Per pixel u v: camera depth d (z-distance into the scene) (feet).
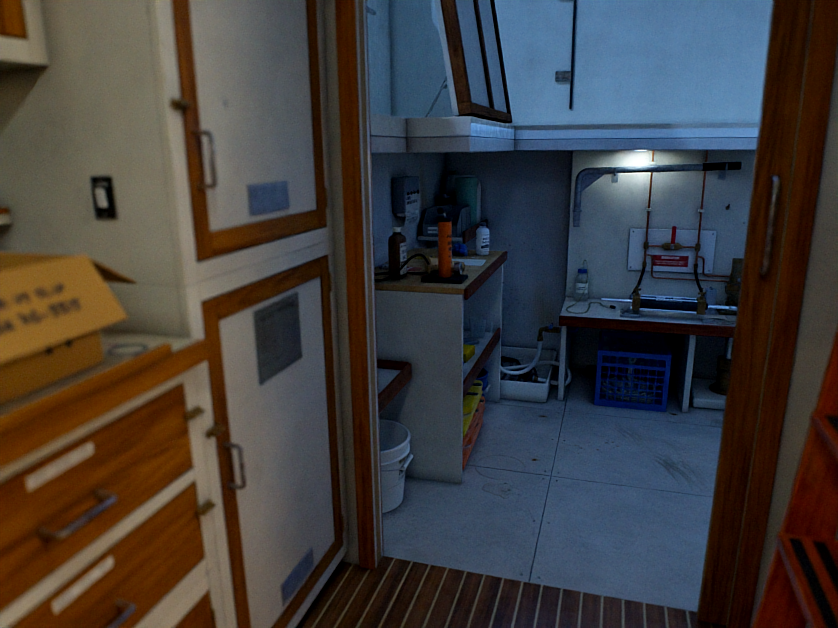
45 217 3.657
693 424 9.178
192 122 3.435
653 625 5.304
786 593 3.926
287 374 4.705
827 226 4.236
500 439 8.784
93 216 3.551
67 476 2.766
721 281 9.894
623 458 8.197
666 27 9.950
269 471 4.536
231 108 3.796
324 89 4.947
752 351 4.634
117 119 3.342
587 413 9.611
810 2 3.983
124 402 2.937
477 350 8.902
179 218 3.388
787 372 4.513
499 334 9.629
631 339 11.182
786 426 4.647
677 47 9.977
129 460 3.137
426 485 7.603
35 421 2.469
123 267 3.580
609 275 10.469
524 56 10.686
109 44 3.241
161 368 3.174
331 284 5.282
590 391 10.466
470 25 7.020
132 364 2.973
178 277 3.484
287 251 4.556
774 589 3.942
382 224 8.443
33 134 3.531
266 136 4.200
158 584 3.405
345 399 5.712
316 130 4.864
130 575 3.190
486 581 5.893
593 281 10.571
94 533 2.938
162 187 3.366
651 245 10.031
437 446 7.576
